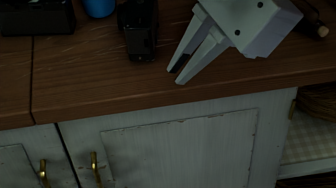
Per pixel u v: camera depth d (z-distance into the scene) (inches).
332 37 28.95
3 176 32.27
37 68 28.55
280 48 28.58
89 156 32.22
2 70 28.59
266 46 20.13
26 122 27.05
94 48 29.41
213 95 27.72
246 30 19.43
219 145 33.34
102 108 27.12
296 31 29.46
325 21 29.90
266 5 18.84
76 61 28.76
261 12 18.98
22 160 31.23
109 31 30.35
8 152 30.37
